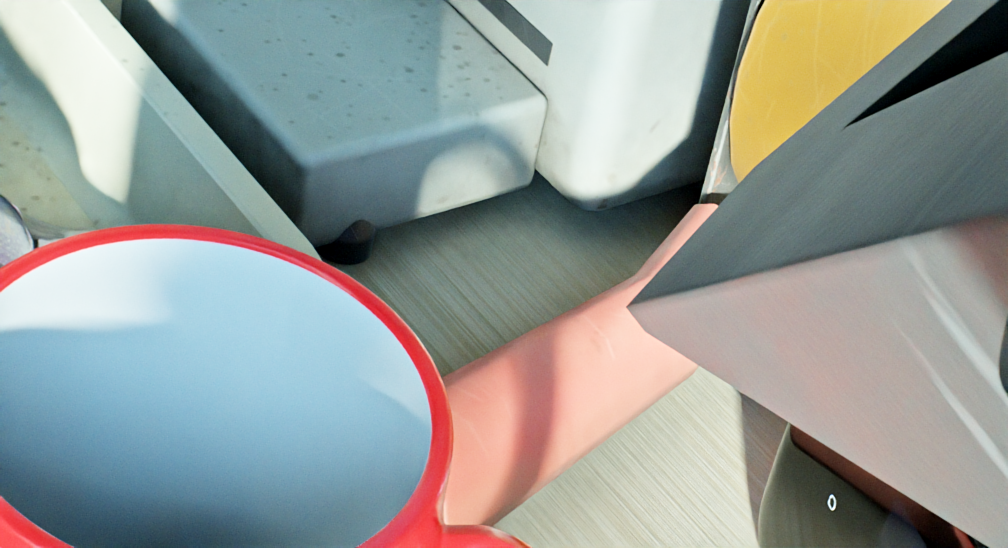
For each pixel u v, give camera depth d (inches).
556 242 21.19
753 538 18.40
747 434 19.55
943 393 2.52
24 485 13.52
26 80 20.24
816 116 3.98
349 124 19.61
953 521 2.91
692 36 20.74
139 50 19.26
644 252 21.48
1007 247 1.99
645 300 3.83
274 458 14.10
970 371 2.37
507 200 21.55
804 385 3.14
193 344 13.70
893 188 2.57
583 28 20.46
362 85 20.21
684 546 18.07
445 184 20.50
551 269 20.80
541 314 20.16
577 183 21.05
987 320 2.19
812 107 18.34
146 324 13.51
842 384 2.93
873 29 17.96
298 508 14.20
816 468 17.29
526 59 21.24
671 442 19.15
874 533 16.43
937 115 2.75
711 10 20.74
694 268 3.60
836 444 3.23
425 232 20.71
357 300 13.25
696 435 19.33
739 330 3.28
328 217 19.55
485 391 17.04
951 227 2.09
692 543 18.13
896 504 16.19
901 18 17.86
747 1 21.08
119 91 19.04
